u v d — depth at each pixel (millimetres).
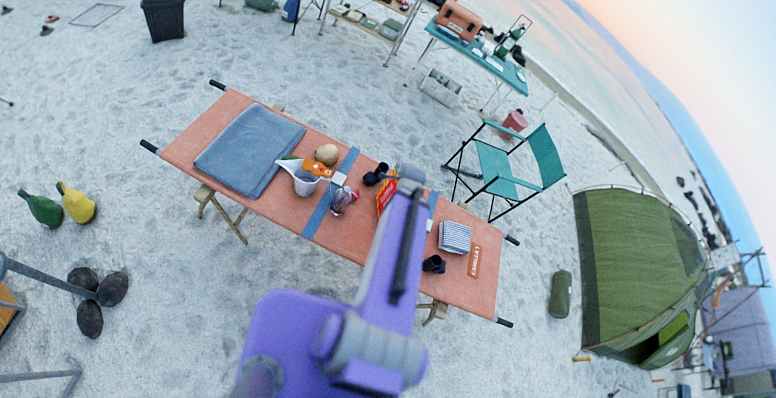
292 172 1095
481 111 3218
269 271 1463
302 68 2327
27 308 684
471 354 1710
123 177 1272
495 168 2010
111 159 1268
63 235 951
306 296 539
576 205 3157
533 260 2381
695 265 1757
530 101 4194
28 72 1052
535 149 1959
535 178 3043
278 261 1511
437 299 1236
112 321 946
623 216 2518
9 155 843
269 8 2512
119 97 1442
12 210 783
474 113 3124
